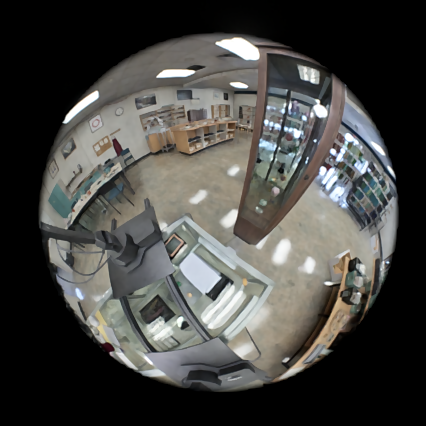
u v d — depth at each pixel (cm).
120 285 24.9
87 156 134.0
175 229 47.8
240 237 136.3
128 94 111.6
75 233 10.9
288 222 151.5
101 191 111.0
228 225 152.4
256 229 96.9
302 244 127.0
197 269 54.0
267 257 121.7
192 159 285.8
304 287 89.3
